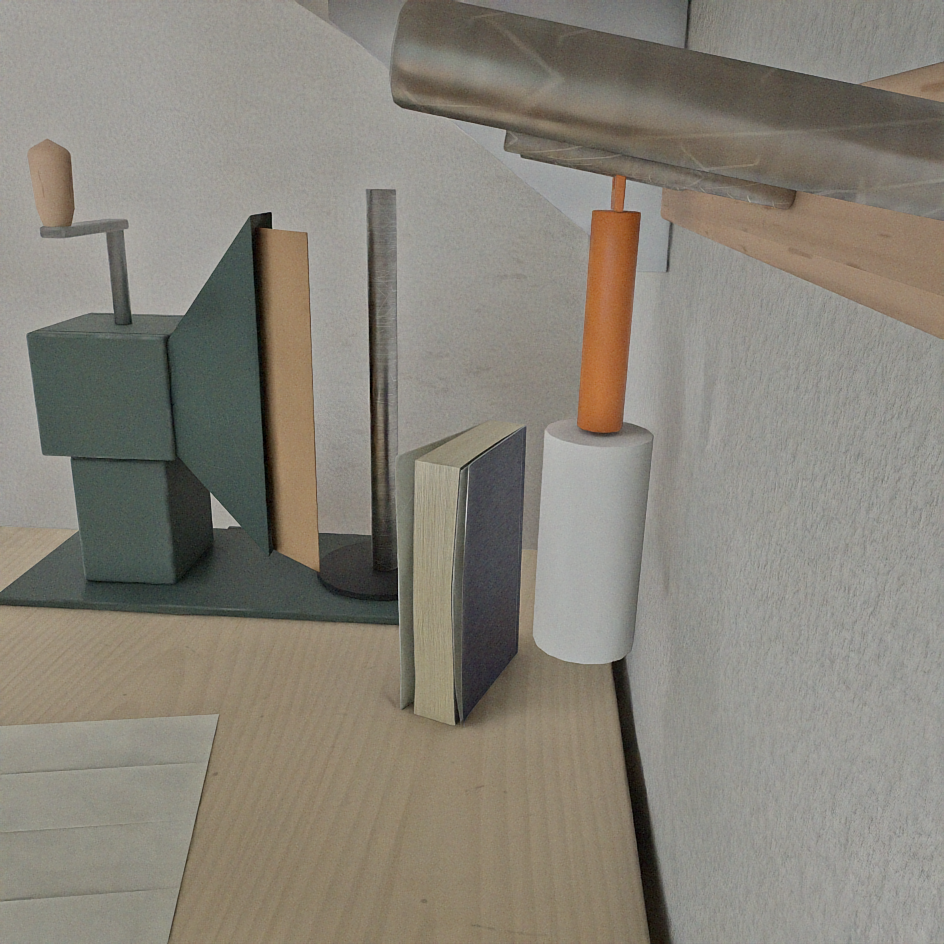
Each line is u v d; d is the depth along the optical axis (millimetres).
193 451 750
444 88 54
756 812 305
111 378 726
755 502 323
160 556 777
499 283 1559
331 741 592
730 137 54
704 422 425
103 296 1616
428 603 592
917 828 182
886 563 203
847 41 244
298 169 1525
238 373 738
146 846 498
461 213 1528
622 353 394
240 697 639
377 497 788
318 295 1588
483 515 597
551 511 411
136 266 1595
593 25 517
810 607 256
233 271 714
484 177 1508
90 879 474
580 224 551
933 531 180
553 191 546
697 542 431
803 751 257
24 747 579
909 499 192
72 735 592
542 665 687
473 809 532
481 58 53
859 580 219
